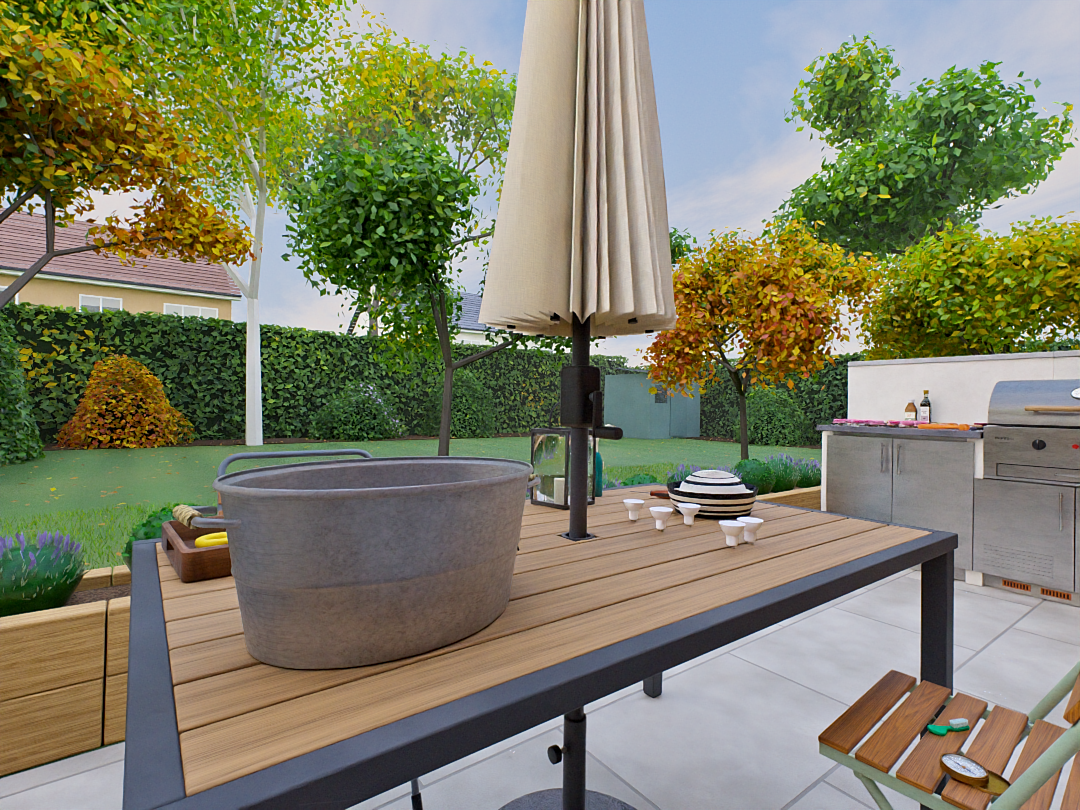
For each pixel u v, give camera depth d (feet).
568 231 3.382
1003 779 2.739
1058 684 3.266
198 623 2.205
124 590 6.122
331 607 1.799
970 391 12.185
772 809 4.528
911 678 3.744
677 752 5.230
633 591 2.654
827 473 12.602
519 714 1.673
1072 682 3.213
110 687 5.236
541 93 3.358
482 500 2.052
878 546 3.619
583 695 1.830
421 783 4.758
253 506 1.765
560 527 3.995
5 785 4.712
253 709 1.614
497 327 3.965
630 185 3.342
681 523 4.212
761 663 7.068
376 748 1.427
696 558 3.249
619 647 2.037
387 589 1.849
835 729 3.131
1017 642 7.910
